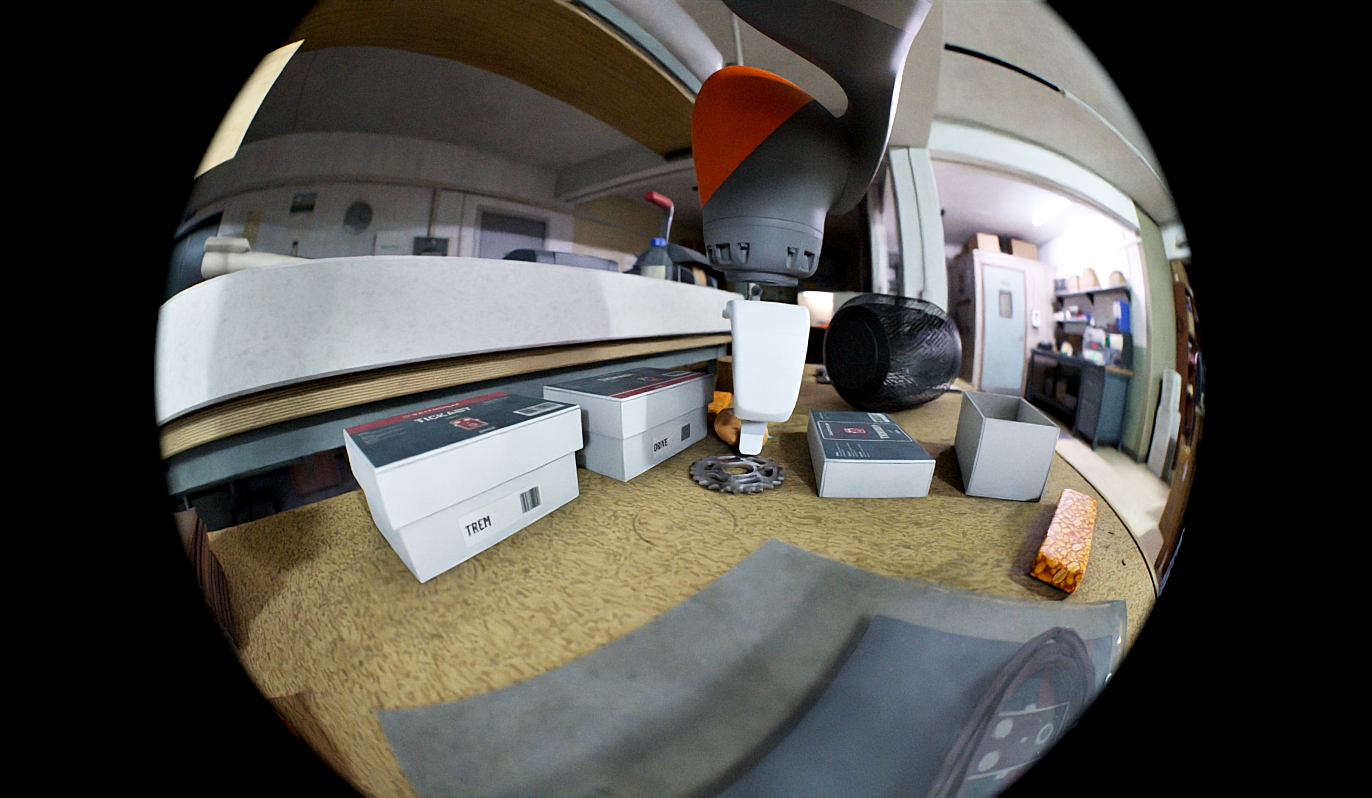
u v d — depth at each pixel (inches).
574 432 8.31
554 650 3.73
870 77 5.03
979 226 142.37
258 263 5.78
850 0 2.72
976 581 4.01
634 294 21.99
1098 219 45.77
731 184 9.31
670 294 25.72
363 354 8.37
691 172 117.54
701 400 12.88
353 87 29.50
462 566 5.21
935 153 68.52
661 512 8.16
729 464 10.78
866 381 15.02
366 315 8.31
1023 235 123.97
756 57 59.51
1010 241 130.13
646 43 19.19
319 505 5.23
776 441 13.19
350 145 50.91
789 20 3.89
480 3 8.72
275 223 34.35
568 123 93.93
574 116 89.75
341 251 62.48
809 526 7.27
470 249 108.10
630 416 9.46
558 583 5.32
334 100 28.15
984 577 4.01
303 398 6.66
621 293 20.86
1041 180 48.40
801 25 3.91
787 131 8.13
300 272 5.45
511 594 4.79
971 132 57.18
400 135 67.27
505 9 10.50
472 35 12.11
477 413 7.30
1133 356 35.20
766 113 8.04
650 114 30.70
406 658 2.53
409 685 2.06
